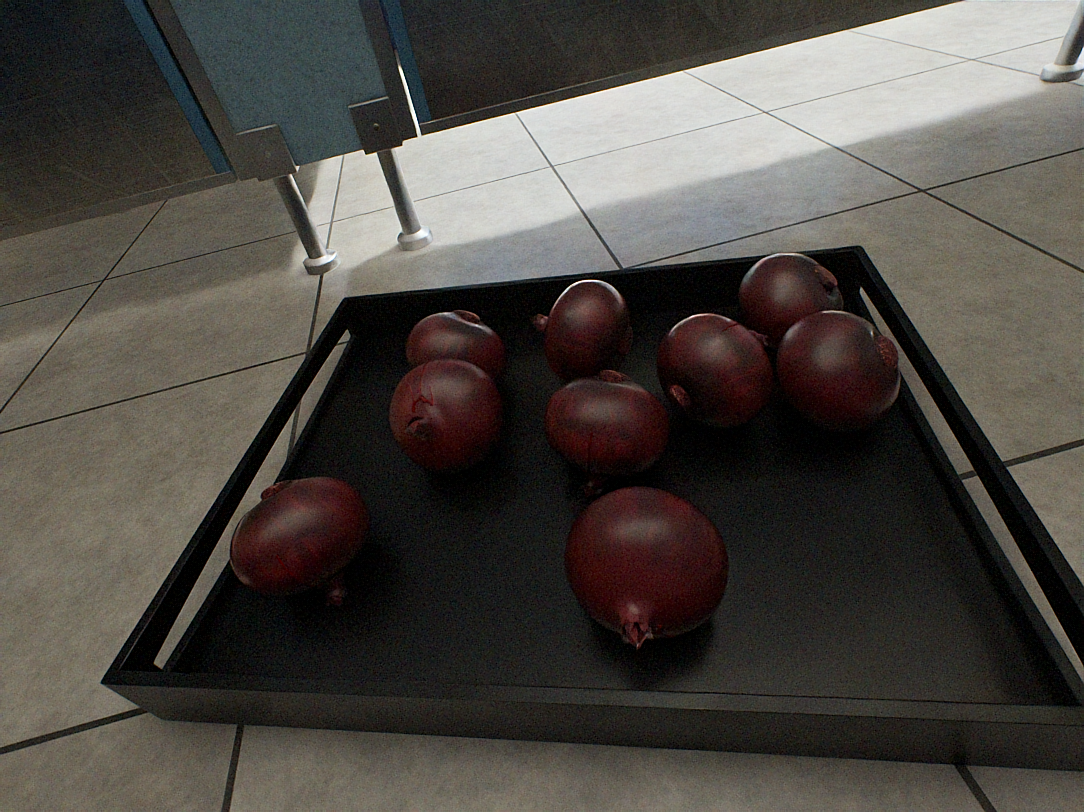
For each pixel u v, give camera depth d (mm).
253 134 588
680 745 256
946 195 577
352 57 567
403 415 366
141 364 605
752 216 613
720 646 283
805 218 591
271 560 296
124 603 375
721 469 363
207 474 456
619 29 598
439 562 348
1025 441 349
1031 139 633
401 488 398
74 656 352
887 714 213
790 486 345
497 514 367
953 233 525
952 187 586
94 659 348
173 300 709
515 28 578
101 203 602
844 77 889
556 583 324
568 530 349
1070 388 372
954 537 304
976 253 497
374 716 271
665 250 592
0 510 467
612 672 283
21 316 753
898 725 216
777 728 230
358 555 334
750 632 285
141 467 477
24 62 517
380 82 585
